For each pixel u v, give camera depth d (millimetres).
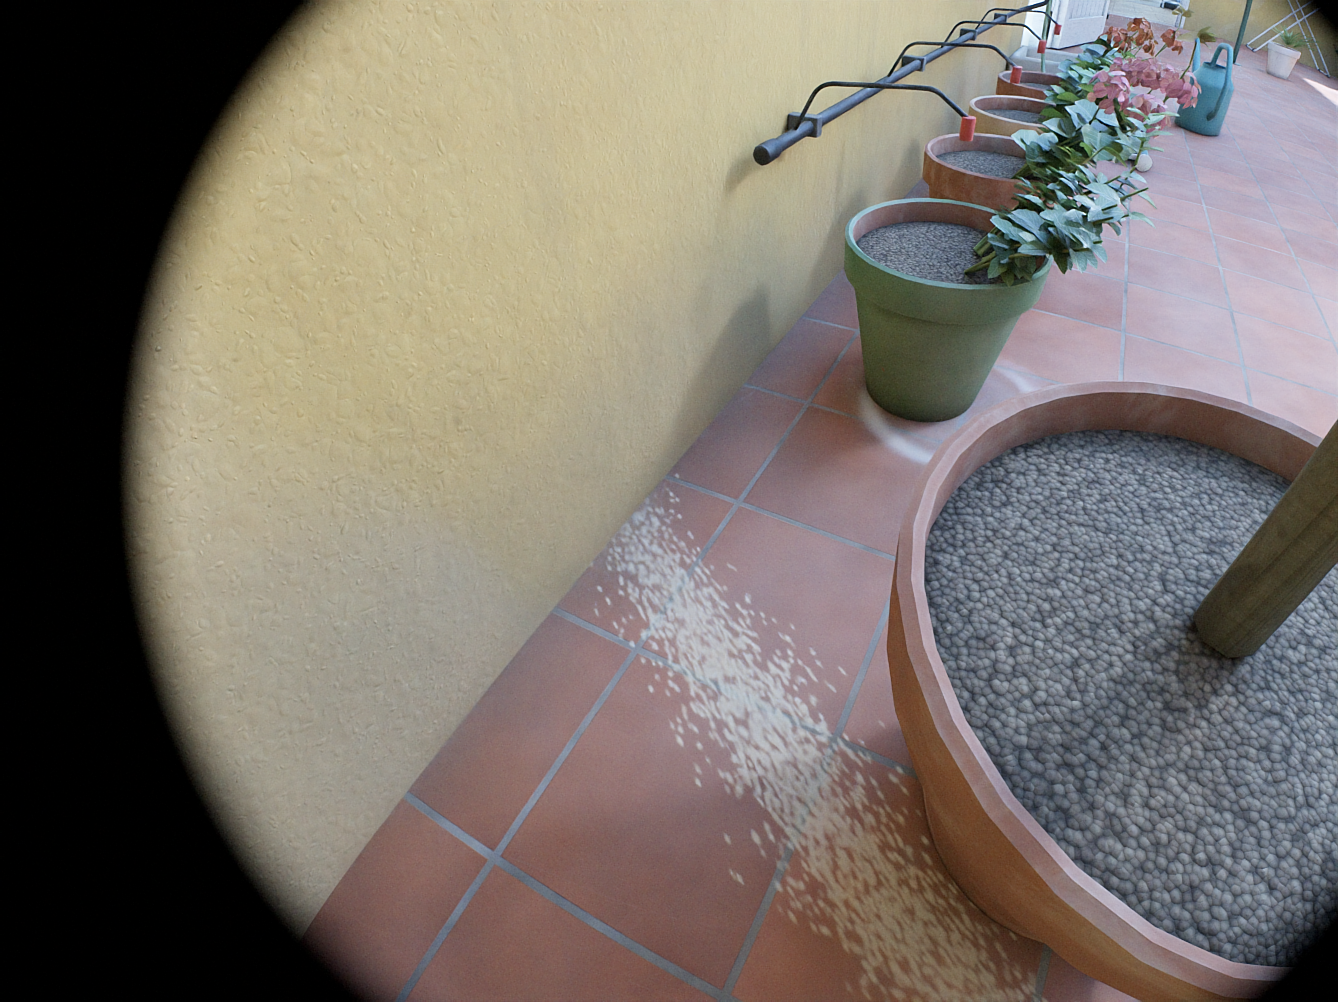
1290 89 3222
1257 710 246
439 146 325
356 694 380
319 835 369
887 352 716
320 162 265
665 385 647
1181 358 917
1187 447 372
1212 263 1181
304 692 340
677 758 481
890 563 625
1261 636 247
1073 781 226
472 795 450
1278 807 215
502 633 515
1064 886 176
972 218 768
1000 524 323
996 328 667
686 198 577
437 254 349
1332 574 298
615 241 501
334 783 376
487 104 344
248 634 296
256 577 295
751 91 620
